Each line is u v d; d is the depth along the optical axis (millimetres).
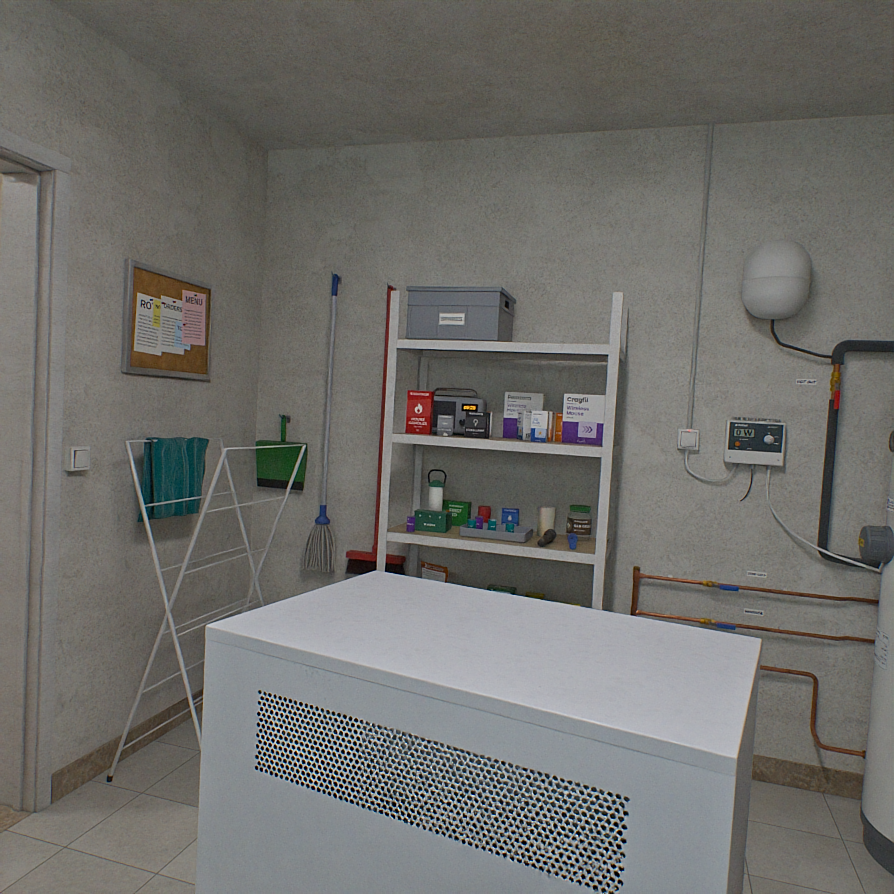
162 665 2880
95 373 2439
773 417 2754
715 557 2831
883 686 2309
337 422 3294
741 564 2803
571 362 2974
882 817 2279
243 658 1354
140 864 2092
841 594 2703
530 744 1097
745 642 1483
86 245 2364
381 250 3206
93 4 2175
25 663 2299
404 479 3206
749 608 2799
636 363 2897
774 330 2744
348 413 3277
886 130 2615
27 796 2319
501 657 1306
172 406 2830
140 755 2724
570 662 1301
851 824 2524
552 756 1081
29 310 2243
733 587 2735
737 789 1032
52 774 2372
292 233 3333
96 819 2300
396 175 3175
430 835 1179
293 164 3322
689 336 2835
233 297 3172
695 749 988
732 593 2816
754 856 2302
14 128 2081
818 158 2682
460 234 3097
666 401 2868
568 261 2965
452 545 2675
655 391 2879
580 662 1304
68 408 2339
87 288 2381
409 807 1196
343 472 3293
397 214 3179
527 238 3012
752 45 2195
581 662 1304
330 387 3239
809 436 2719
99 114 2379
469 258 3088
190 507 2791
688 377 2840
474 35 2229
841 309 2675
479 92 2623
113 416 2532
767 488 2736
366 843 1236
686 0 1982
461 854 1154
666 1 1992
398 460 3212
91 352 2416
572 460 2984
